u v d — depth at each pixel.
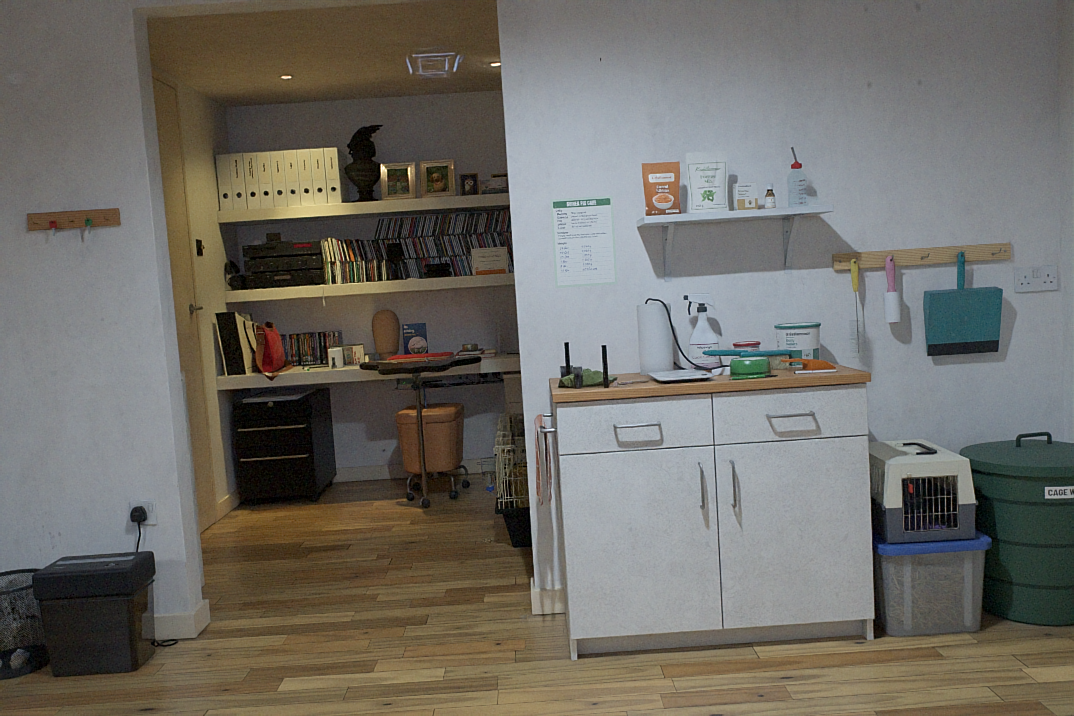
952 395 3.177
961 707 2.358
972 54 3.084
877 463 2.888
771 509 2.753
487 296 5.625
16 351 3.112
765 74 3.078
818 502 2.753
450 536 4.293
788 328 2.979
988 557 2.924
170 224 4.489
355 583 3.685
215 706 2.642
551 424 3.162
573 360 3.145
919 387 3.173
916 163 3.110
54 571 2.891
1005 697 2.396
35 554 3.169
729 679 2.604
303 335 5.475
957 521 2.799
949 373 3.171
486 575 3.680
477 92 5.525
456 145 5.548
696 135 3.091
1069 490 2.759
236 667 2.914
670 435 2.730
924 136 3.104
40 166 3.063
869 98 3.090
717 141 3.093
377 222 5.578
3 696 2.805
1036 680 2.480
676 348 3.148
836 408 2.731
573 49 3.061
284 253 5.265
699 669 2.683
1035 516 2.793
